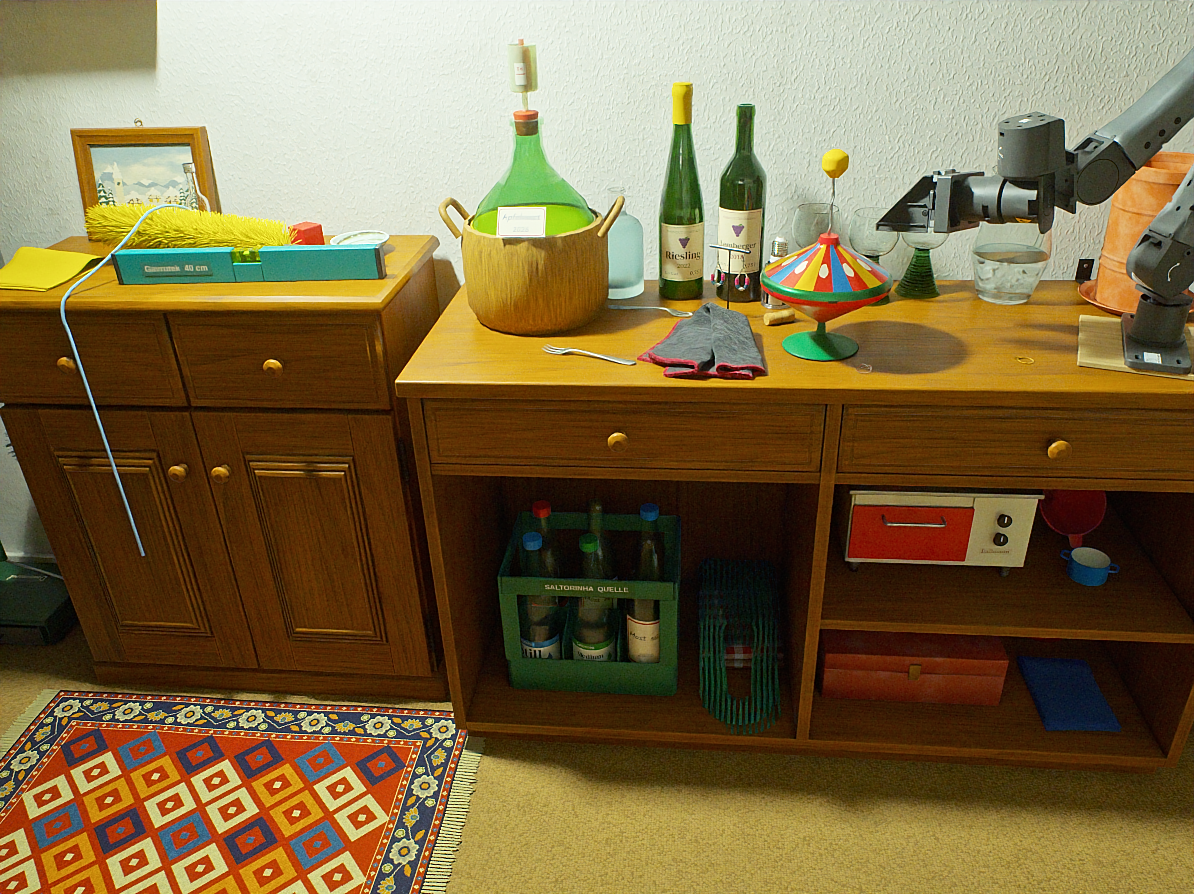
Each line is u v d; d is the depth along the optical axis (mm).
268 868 1430
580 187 1574
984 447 1243
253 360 1422
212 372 1440
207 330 1405
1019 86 1430
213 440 1501
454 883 1402
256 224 1459
